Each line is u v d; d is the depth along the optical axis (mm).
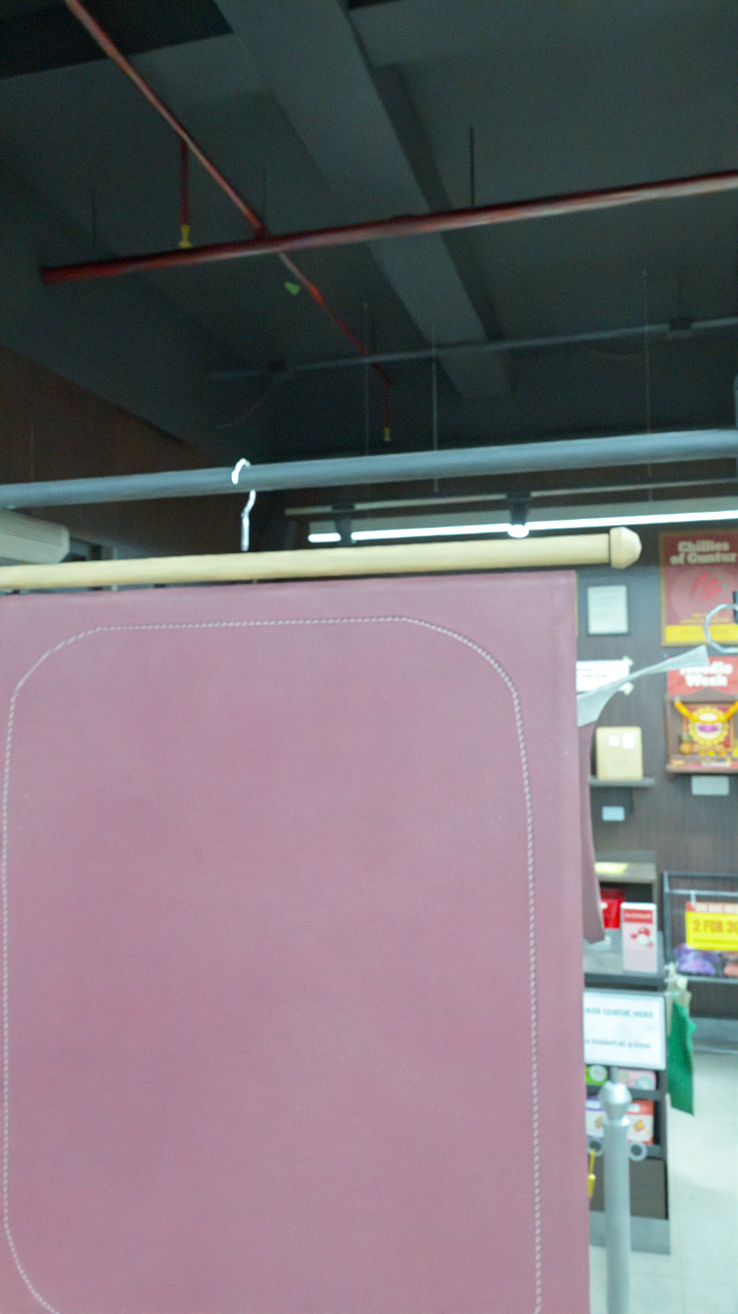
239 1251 638
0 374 3441
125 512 4258
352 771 630
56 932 681
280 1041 636
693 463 5333
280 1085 634
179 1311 649
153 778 666
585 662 5451
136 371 4382
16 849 691
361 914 624
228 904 646
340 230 3386
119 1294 660
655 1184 3265
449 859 611
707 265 4429
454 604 615
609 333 4543
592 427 5480
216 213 3881
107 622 678
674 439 575
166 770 663
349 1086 624
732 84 3092
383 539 5778
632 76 3044
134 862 668
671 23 2803
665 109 3222
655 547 5371
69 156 3453
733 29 2832
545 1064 591
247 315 4943
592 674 5435
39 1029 683
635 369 5428
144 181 3630
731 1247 3288
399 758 621
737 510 4297
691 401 5345
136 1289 657
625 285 4638
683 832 5287
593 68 3002
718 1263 3198
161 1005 659
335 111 2825
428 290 4108
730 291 4727
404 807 619
